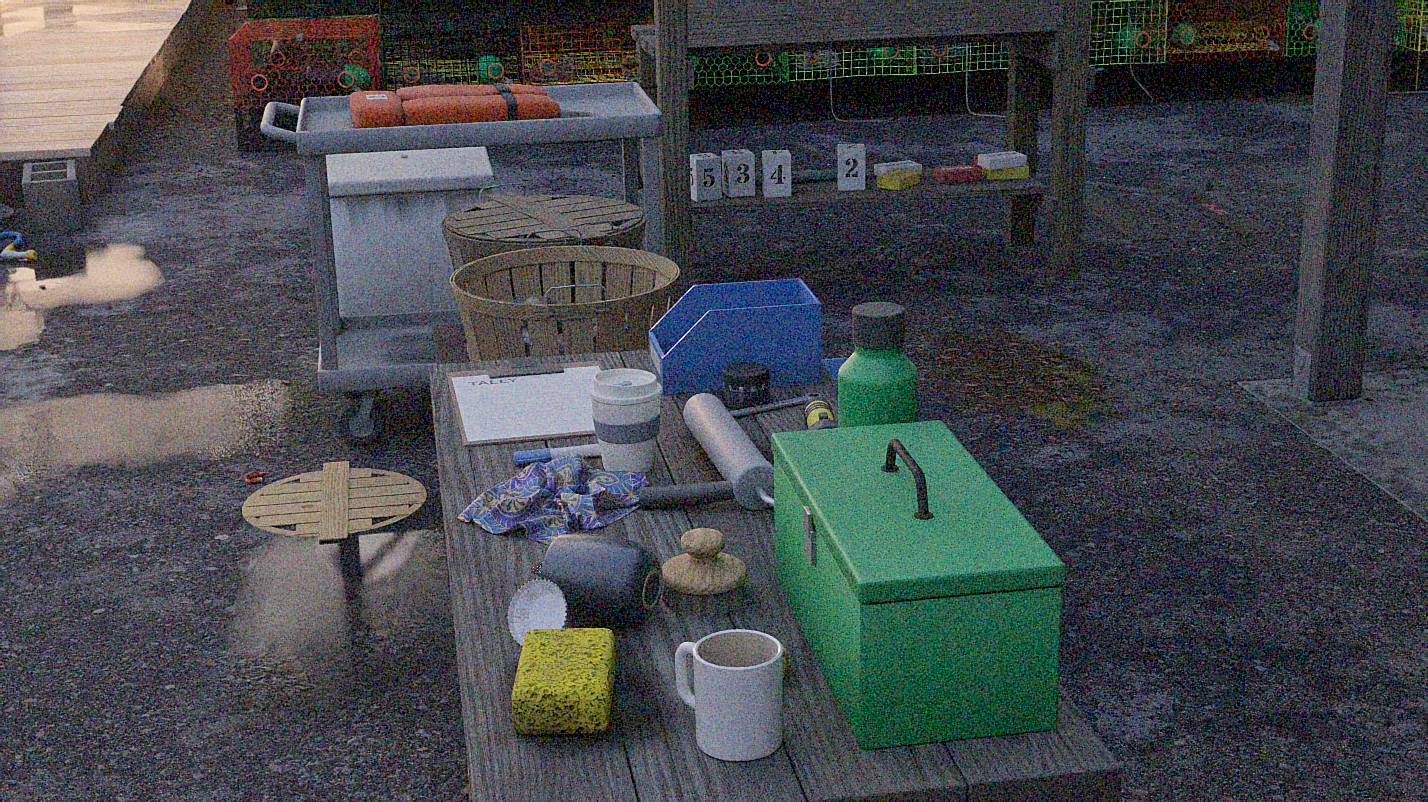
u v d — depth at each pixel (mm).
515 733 1817
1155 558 4248
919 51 9589
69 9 11897
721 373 2752
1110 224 7116
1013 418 5135
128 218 7543
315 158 4728
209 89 10378
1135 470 4756
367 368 4906
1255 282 6350
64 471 4898
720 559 2085
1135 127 8875
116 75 9433
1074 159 6293
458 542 2255
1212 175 7887
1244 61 9684
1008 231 6866
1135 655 3804
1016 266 6600
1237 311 6038
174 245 7116
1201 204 7387
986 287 6357
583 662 1843
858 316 2126
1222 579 4136
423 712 3638
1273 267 6522
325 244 4799
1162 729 3520
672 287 3787
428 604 4095
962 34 6106
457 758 3470
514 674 1932
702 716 1758
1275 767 3383
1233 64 10062
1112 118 9092
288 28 8835
